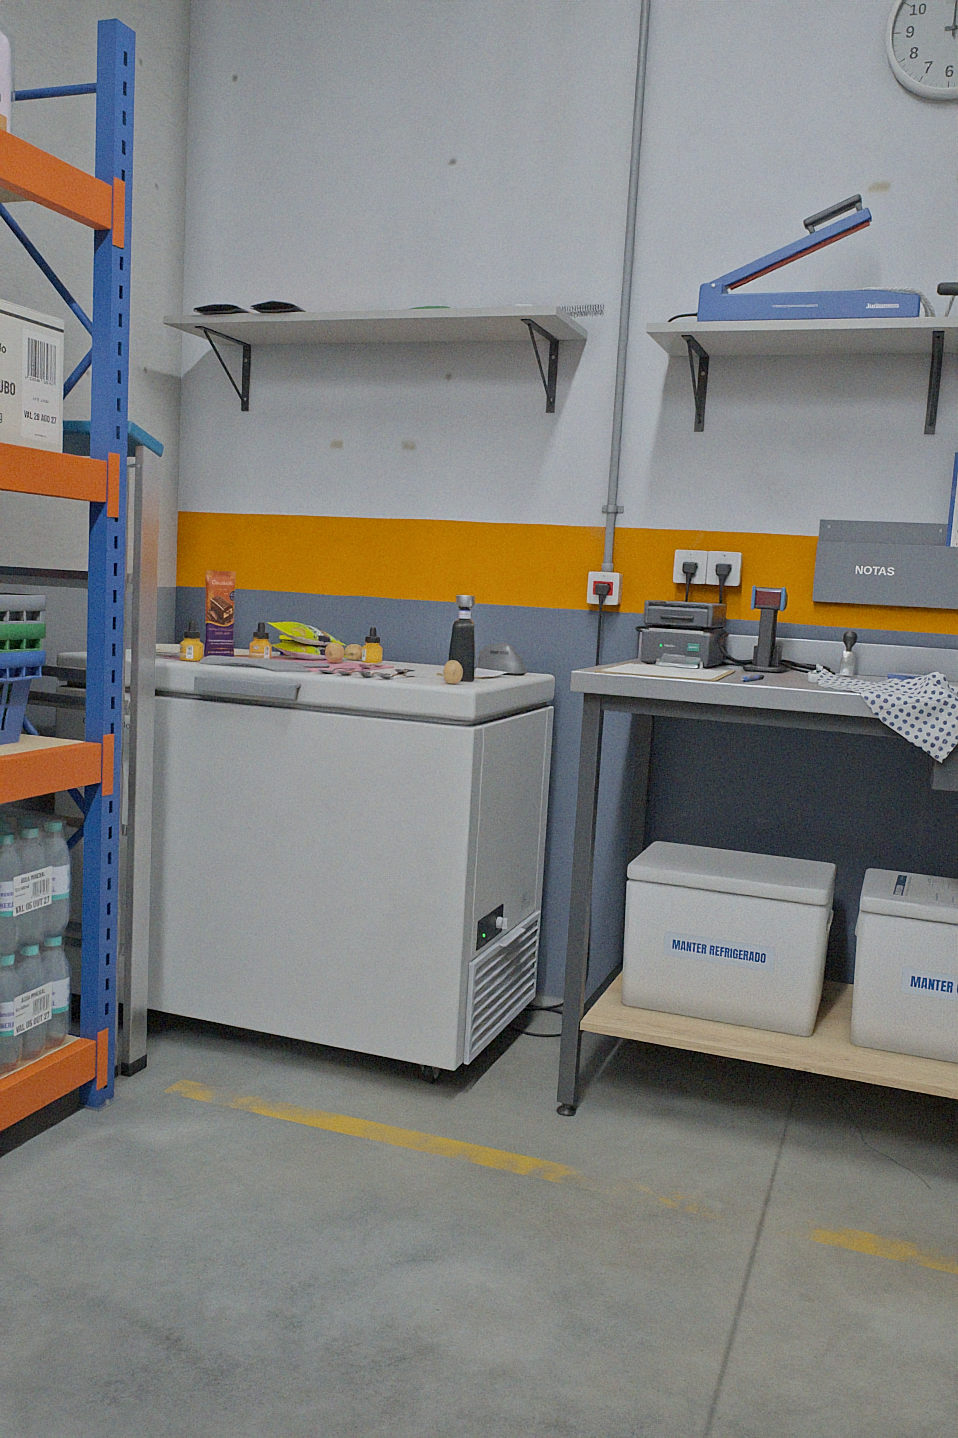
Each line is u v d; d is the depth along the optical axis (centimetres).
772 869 250.8
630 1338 172.2
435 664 306.0
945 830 267.6
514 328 277.0
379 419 305.0
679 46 271.6
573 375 286.9
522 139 285.8
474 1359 165.6
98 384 219.0
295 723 249.5
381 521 307.4
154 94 301.9
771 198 267.9
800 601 273.8
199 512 325.5
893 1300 185.3
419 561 304.9
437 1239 195.2
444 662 305.1
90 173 282.5
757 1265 192.9
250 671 252.0
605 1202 210.0
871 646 267.6
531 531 294.0
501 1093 252.4
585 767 235.1
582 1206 208.2
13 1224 192.6
